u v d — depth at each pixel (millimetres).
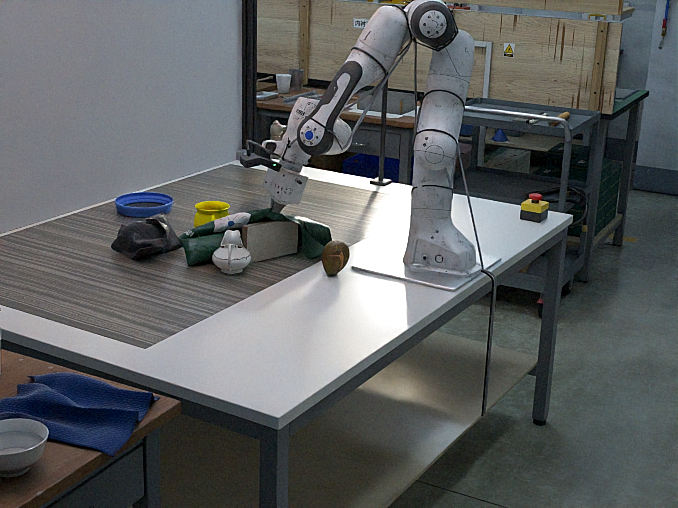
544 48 4743
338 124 2719
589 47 4647
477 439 3505
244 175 3748
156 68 3480
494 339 4309
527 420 3645
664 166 6517
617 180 5306
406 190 3625
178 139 3649
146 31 3404
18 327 2397
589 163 4671
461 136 7156
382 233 3151
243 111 3935
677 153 6458
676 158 6469
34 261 2820
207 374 2192
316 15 5244
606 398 3827
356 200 3484
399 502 3125
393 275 2777
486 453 3418
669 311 4669
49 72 3081
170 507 2644
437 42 2601
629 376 4012
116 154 3393
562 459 3398
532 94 4827
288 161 2798
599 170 4807
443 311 2623
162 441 2959
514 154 5455
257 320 2478
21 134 3034
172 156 3639
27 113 3038
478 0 4834
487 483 3243
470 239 3122
